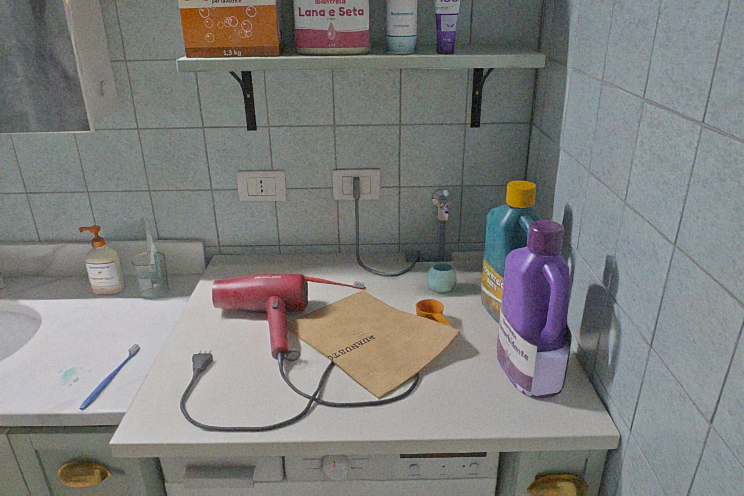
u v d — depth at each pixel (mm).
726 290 604
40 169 1353
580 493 910
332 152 1346
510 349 961
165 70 1261
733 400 590
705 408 642
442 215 1368
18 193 1380
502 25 1230
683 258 685
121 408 995
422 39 1241
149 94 1283
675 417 707
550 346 924
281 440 861
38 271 1446
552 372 919
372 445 864
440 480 1005
